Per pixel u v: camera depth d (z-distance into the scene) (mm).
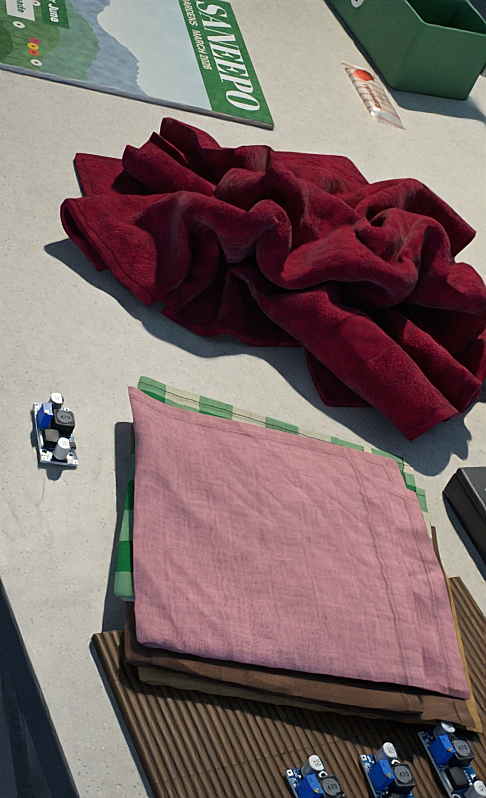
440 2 1232
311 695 609
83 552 644
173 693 595
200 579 631
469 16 1227
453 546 748
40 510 655
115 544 656
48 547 638
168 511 659
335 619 641
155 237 832
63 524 653
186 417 732
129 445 713
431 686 640
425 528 738
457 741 621
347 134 1091
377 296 839
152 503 654
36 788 1374
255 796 569
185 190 883
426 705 630
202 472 692
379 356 797
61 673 586
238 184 835
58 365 741
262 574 649
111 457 701
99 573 638
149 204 863
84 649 601
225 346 811
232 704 602
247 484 698
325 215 865
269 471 713
